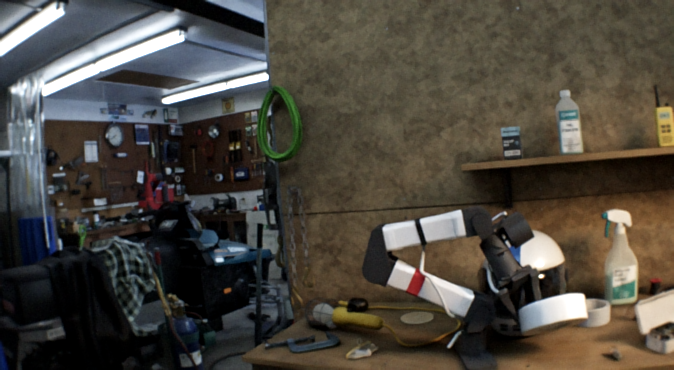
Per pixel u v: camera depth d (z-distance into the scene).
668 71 1.202
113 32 3.612
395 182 1.608
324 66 1.689
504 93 1.438
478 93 1.473
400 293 1.623
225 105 7.501
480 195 1.492
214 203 7.197
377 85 1.612
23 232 3.958
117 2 3.005
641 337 0.946
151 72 5.206
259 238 2.817
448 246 1.545
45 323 2.527
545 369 0.912
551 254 1.124
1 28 2.869
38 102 3.823
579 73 1.331
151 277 3.264
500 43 1.430
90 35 3.556
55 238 4.746
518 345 1.077
